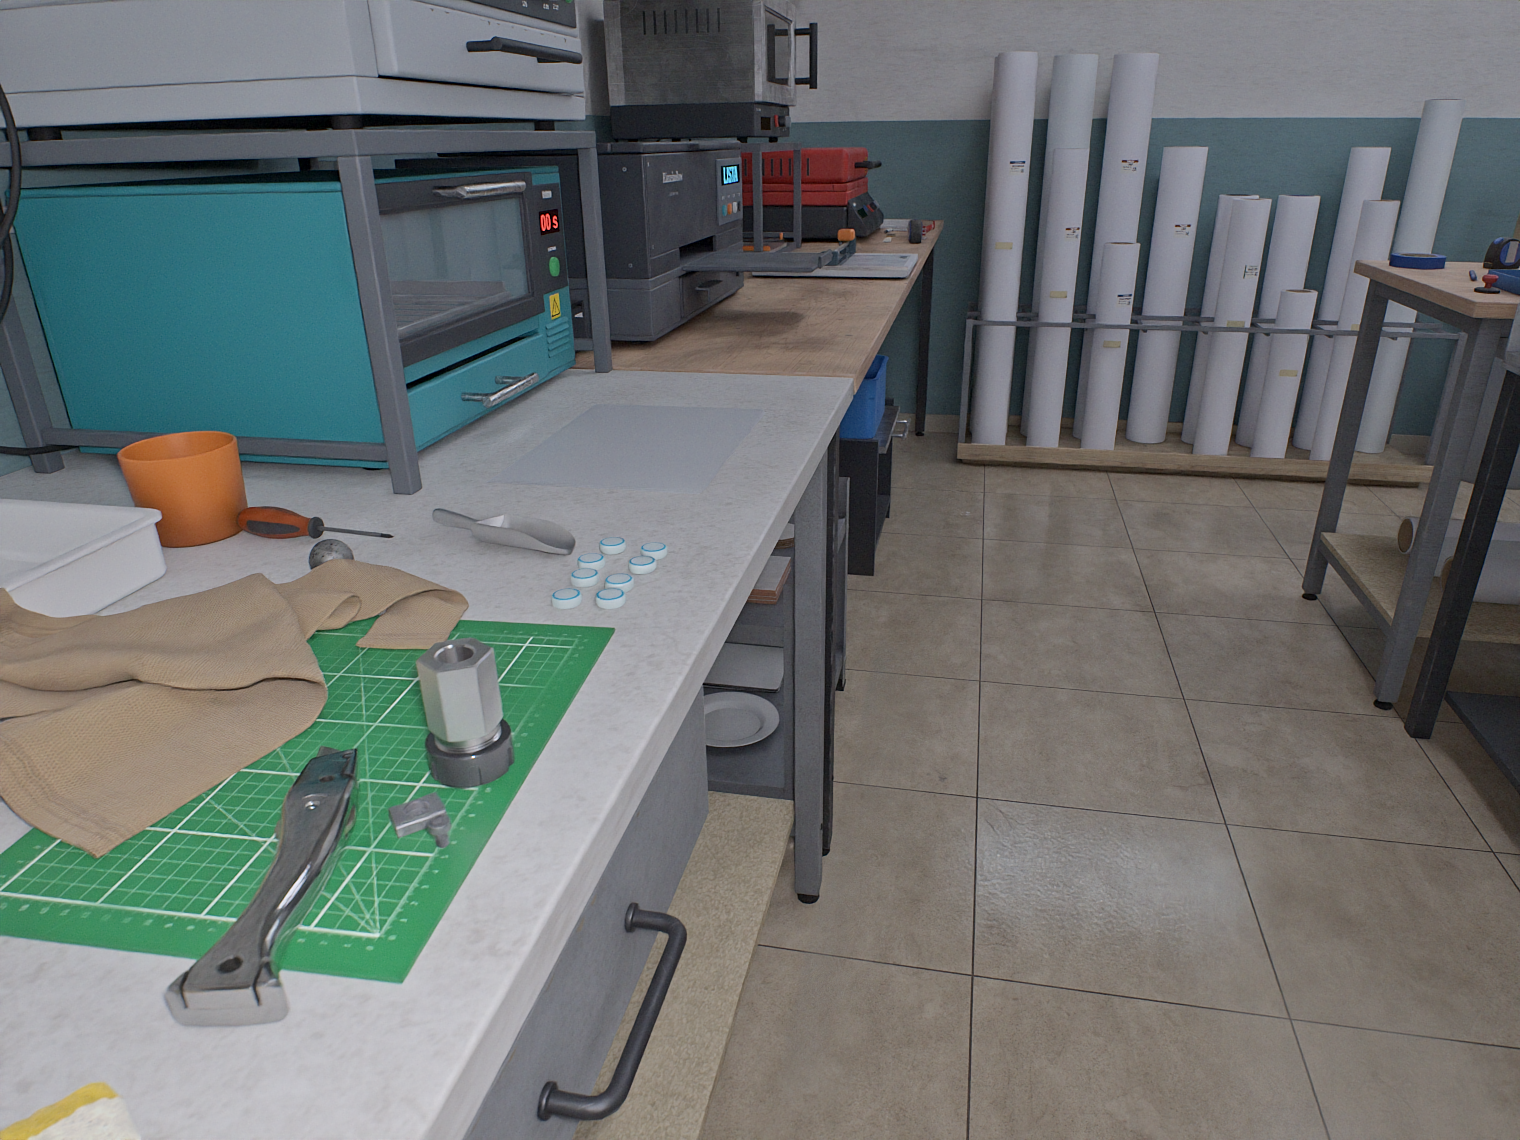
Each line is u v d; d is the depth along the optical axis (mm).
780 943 1545
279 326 903
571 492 907
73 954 392
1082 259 3824
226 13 782
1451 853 1707
